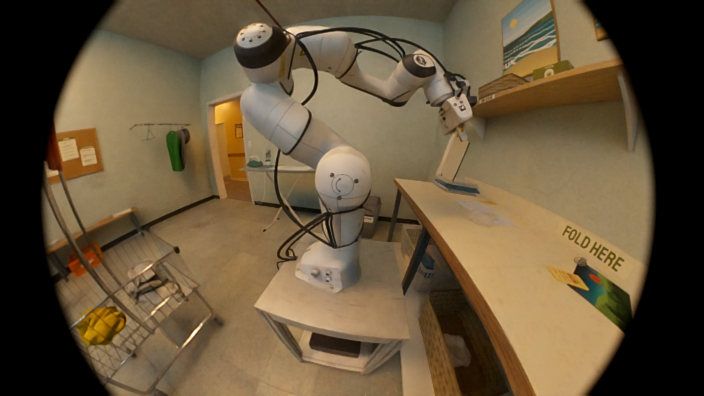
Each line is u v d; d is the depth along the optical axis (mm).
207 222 1760
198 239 1372
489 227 418
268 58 184
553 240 301
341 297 348
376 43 1340
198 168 2211
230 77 1685
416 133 1724
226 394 293
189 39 952
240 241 1498
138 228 1034
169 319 500
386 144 1843
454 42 965
